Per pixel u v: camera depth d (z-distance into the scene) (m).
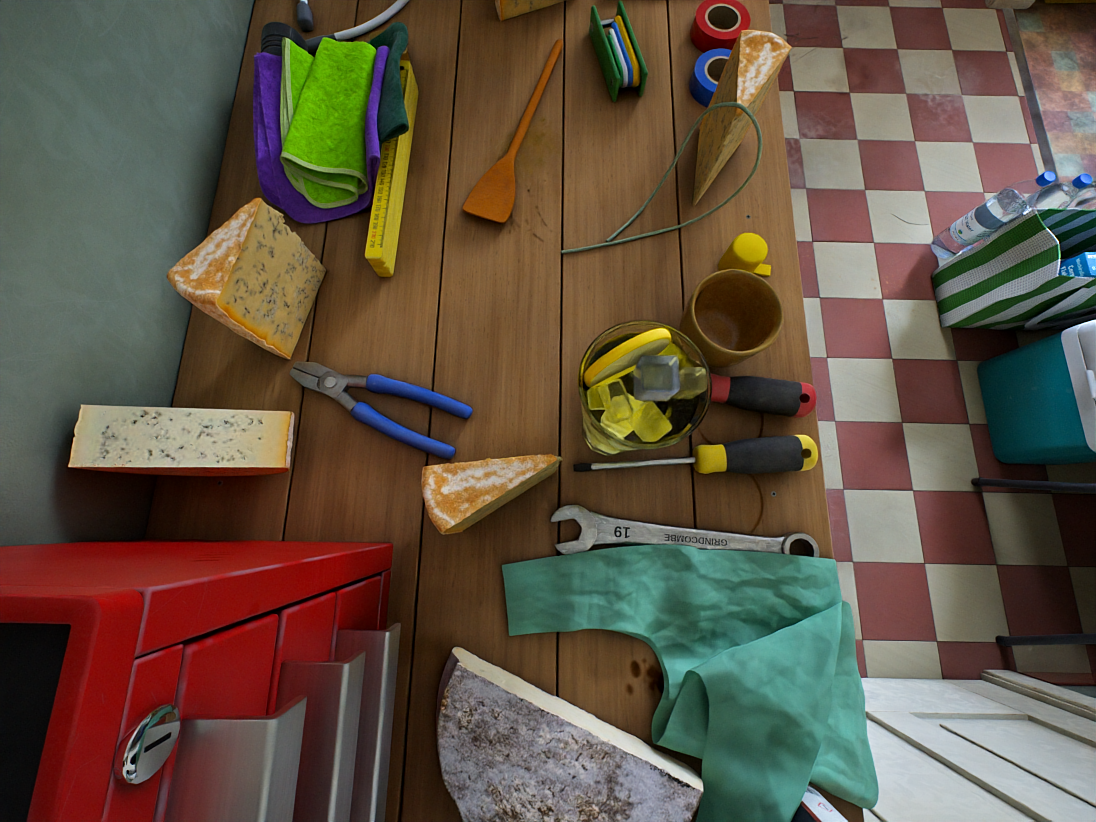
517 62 0.510
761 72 0.376
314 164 0.436
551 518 0.393
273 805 0.161
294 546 0.333
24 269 0.301
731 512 0.402
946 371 1.362
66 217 0.327
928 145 1.540
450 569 0.390
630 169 0.480
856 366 1.364
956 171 1.518
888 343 1.381
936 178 1.512
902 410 1.335
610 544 0.396
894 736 0.875
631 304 0.446
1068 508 1.275
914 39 1.640
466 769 0.324
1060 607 1.217
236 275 0.341
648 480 0.408
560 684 0.371
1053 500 1.281
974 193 1.499
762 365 0.433
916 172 1.516
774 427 0.420
